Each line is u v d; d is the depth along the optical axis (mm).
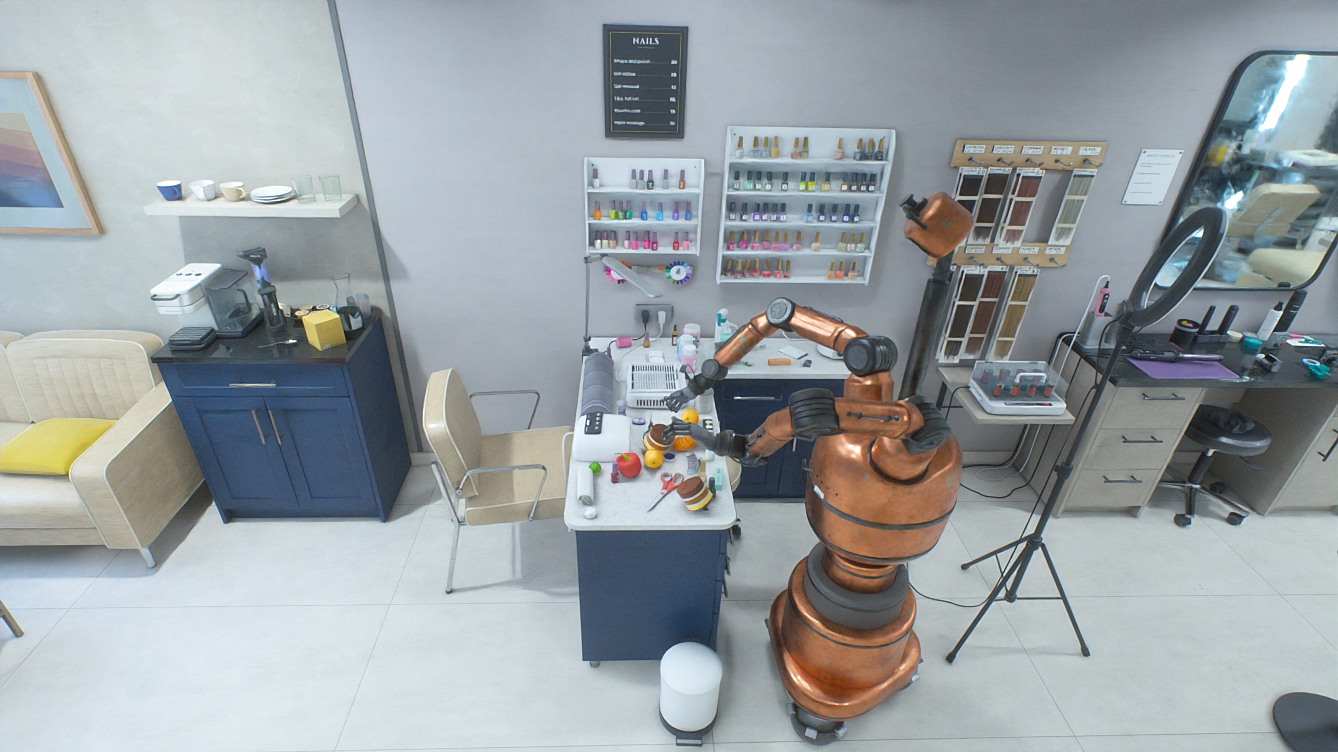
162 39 2453
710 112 2647
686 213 2811
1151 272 2022
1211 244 1717
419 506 3230
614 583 2242
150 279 2930
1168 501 3389
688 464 2299
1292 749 2299
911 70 2591
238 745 2228
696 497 2087
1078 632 2559
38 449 2678
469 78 2555
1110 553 3070
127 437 2680
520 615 2700
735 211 2846
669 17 2470
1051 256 2992
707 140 2703
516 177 2754
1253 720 2387
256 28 2445
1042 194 2864
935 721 2355
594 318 3100
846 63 2571
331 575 2854
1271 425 3251
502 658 2530
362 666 2488
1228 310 3093
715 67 2563
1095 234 2966
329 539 3032
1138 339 3161
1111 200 2887
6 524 2633
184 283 2607
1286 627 2738
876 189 2817
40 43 2447
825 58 2559
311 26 2447
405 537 3053
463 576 2866
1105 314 3064
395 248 2894
